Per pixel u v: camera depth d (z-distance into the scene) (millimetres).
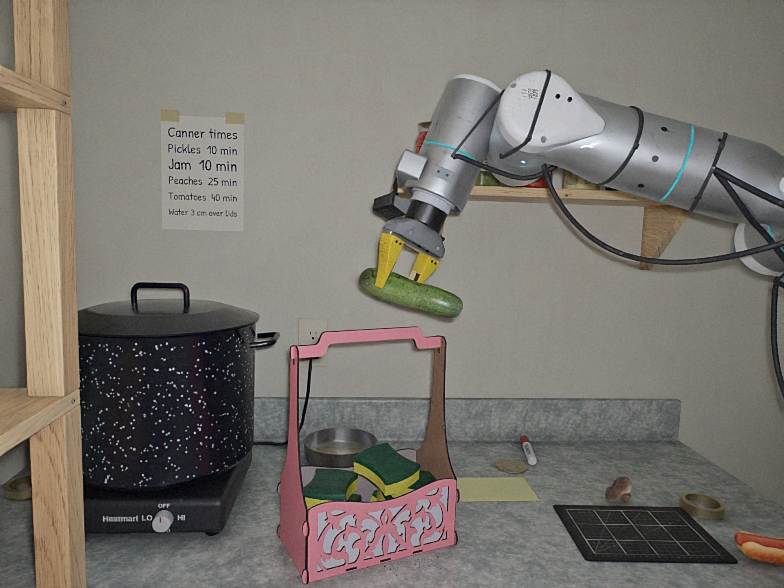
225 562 837
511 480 1142
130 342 834
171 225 1267
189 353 867
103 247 1261
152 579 792
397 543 856
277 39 1243
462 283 1334
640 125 696
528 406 1359
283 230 1288
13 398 595
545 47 1290
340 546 816
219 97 1246
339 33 1252
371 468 869
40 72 567
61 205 589
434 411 950
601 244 786
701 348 1399
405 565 844
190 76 1237
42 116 571
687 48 1316
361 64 1263
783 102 1348
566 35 1291
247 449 997
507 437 1363
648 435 1392
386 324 1331
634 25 1301
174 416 866
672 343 1392
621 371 1389
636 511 1024
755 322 1403
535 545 908
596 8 1290
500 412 1355
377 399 1331
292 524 846
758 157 687
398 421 1338
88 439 859
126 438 850
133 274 1273
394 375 1345
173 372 858
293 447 832
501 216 1324
